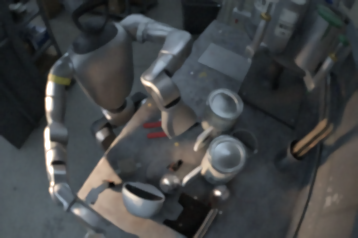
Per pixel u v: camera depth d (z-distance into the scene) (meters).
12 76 1.151
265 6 0.522
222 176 0.519
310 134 0.474
